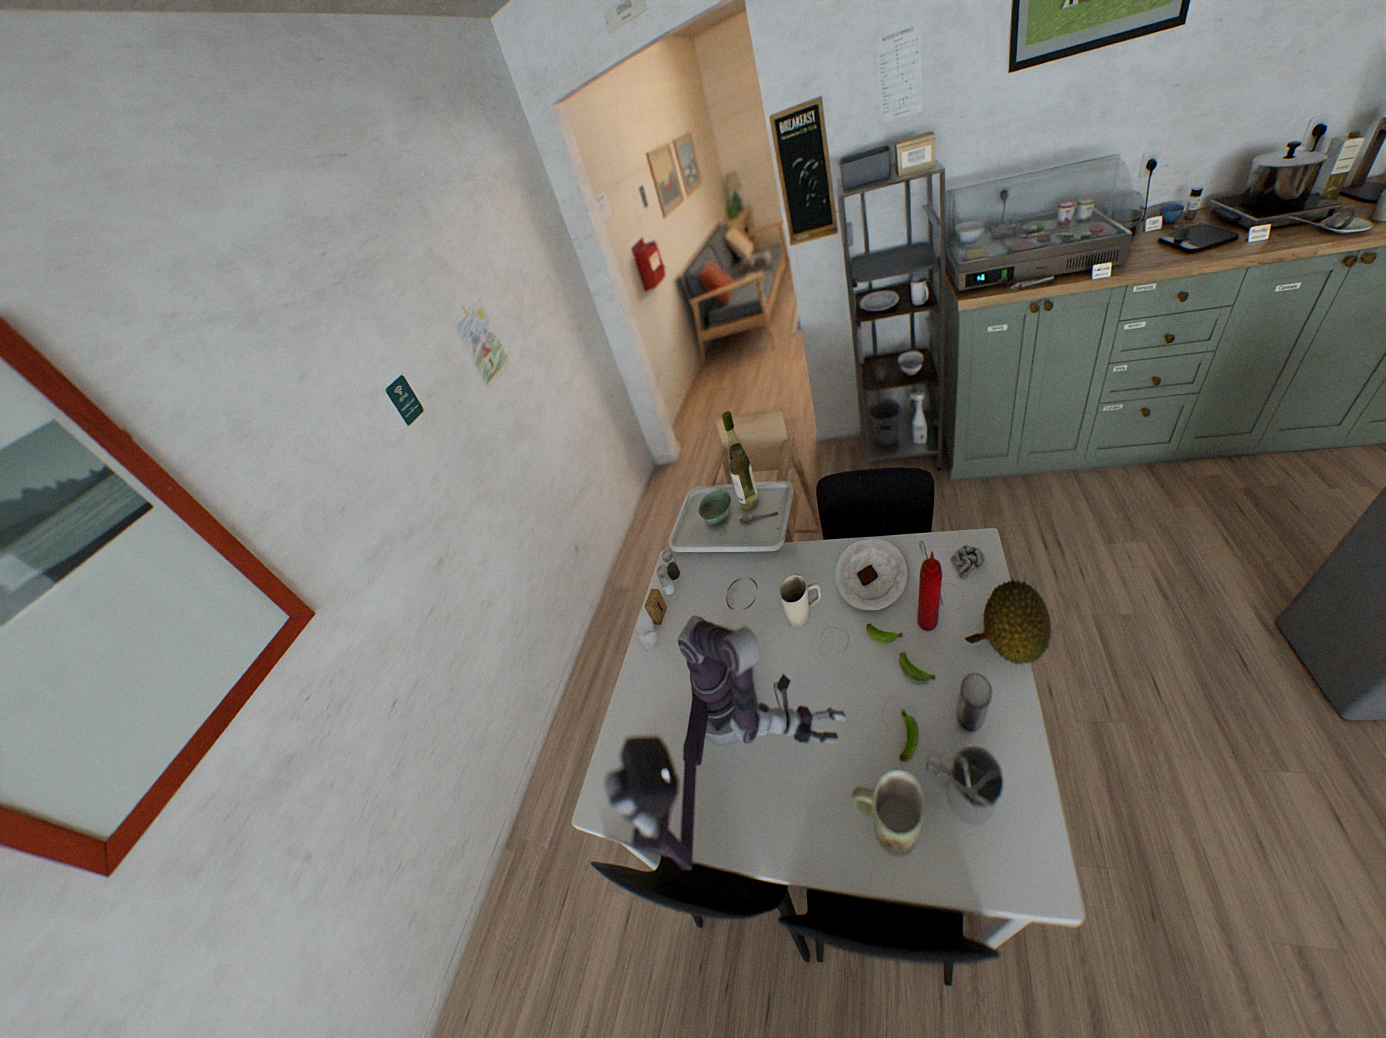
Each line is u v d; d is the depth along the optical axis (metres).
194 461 0.920
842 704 0.997
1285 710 1.157
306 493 1.174
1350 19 1.151
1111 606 1.592
